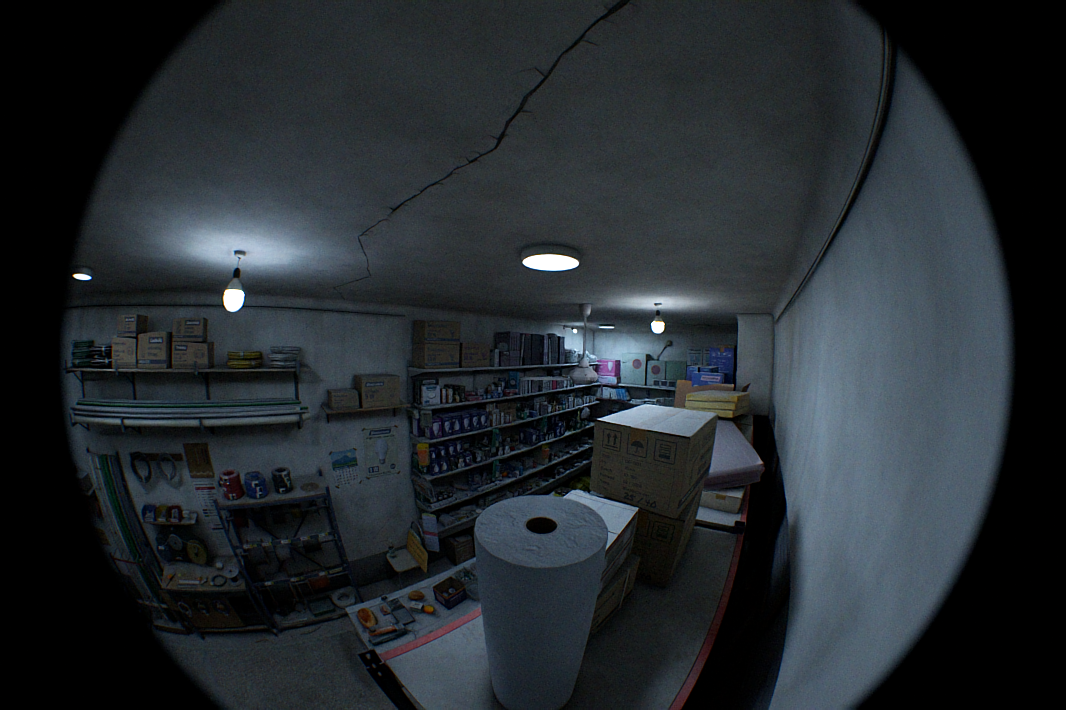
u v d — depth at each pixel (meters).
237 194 0.468
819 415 0.660
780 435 1.488
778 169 0.445
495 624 0.271
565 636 0.259
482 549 0.282
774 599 0.584
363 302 2.766
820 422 0.637
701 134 0.424
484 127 0.476
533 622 0.250
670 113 0.387
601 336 6.228
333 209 0.749
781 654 0.268
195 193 0.345
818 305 0.723
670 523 0.673
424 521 2.938
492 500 4.002
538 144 0.539
